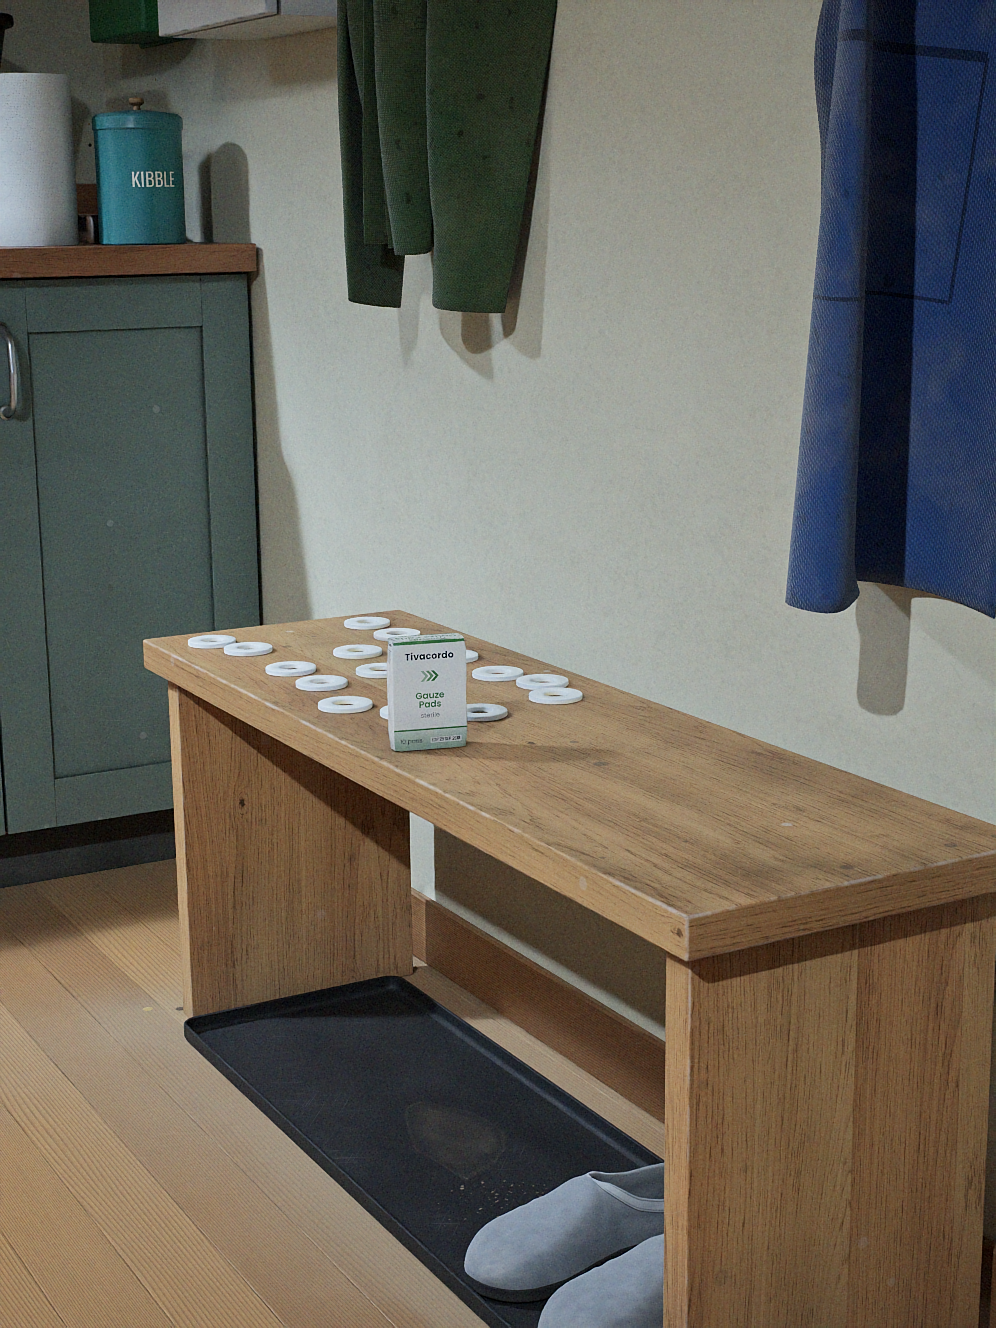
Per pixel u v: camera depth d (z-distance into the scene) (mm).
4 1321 1804
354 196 2297
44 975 2617
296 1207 2003
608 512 2146
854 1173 1608
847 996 1569
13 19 3243
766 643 1930
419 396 2491
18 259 2689
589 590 2198
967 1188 1675
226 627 2966
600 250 2101
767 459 1895
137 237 2820
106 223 2832
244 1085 2244
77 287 2765
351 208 2292
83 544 2845
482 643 2354
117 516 2861
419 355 2478
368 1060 2336
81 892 2934
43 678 2844
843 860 1566
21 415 2760
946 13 1592
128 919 2820
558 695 2101
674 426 2021
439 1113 2198
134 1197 2027
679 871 1544
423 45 2186
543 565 2277
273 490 2920
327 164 2639
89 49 3311
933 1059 1628
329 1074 2300
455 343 2395
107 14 3012
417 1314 1808
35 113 2769
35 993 2558
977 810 1700
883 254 1649
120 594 2885
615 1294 1729
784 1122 1561
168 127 2808
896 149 1626
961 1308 1698
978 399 1639
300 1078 2290
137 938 2746
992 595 1649
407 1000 2511
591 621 2202
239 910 2466
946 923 1607
